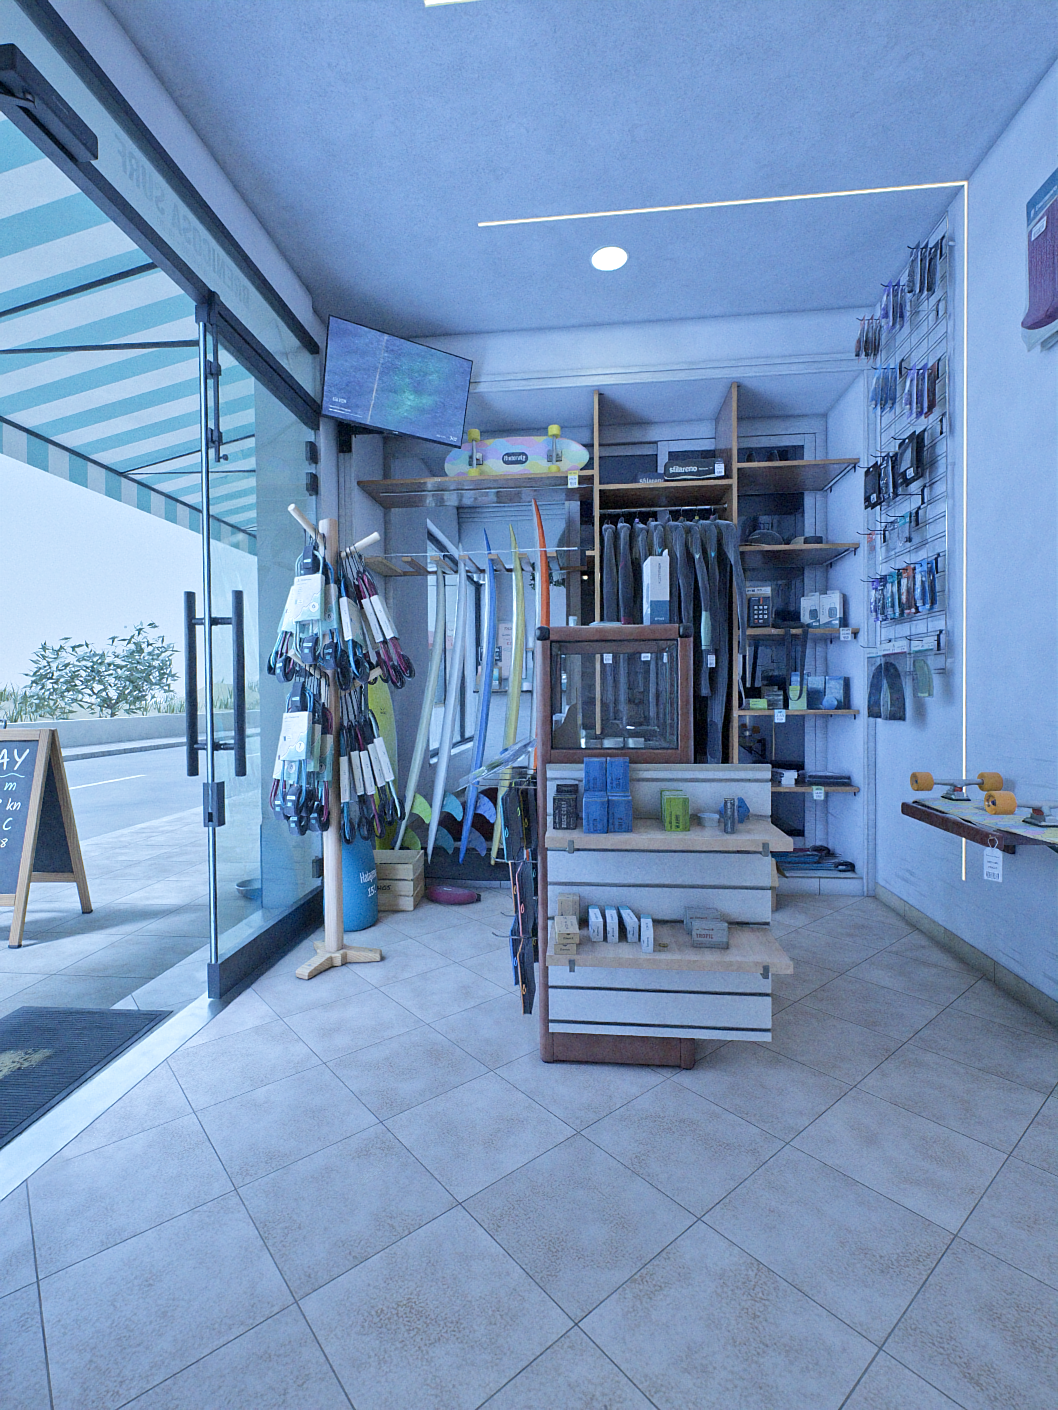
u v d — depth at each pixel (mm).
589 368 3362
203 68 1961
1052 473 1989
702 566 3191
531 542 6608
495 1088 1703
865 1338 1037
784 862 3504
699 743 3648
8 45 1370
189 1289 1134
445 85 2023
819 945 2637
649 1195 1336
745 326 3277
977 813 1971
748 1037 1734
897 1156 1440
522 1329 1057
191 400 3795
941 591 2553
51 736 2876
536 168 2346
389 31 1856
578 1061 1824
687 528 3334
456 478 3479
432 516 5582
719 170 2363
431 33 1863
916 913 2831
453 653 3562
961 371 2471
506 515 6596
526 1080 1736
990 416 2294
